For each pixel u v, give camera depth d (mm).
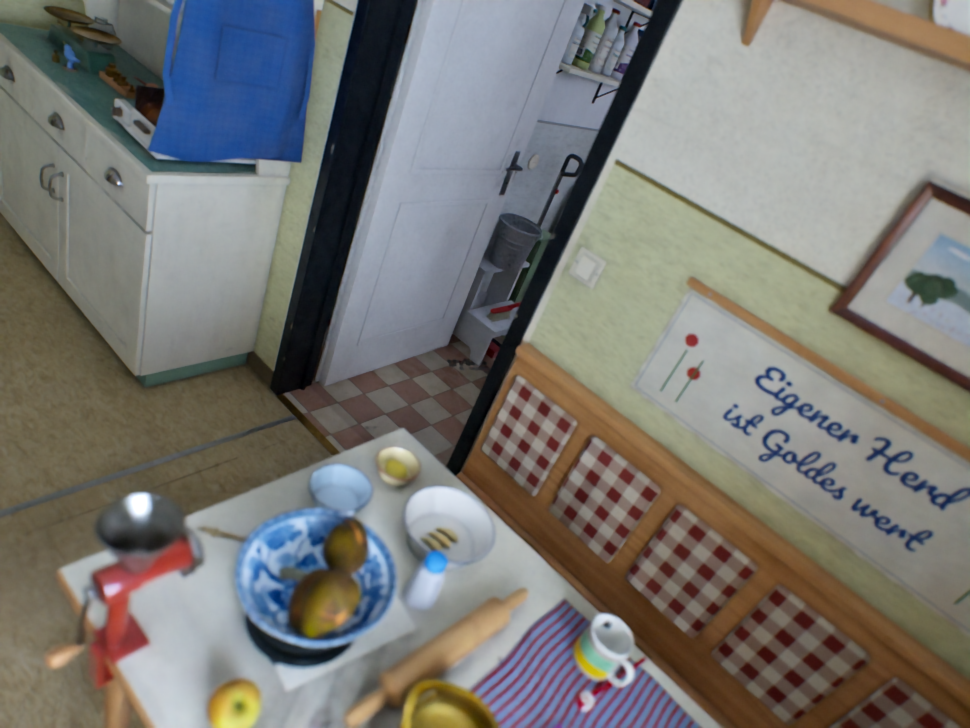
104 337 2340
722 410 1433
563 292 1628
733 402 1413
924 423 1189
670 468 1488
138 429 2167
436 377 3101
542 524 1793
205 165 2025
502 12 2179
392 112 2119
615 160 1462
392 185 2277
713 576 1473
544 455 1705
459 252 2903
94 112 2044
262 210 2222
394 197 2325
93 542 1782
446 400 2974
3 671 1454
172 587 977
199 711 852
